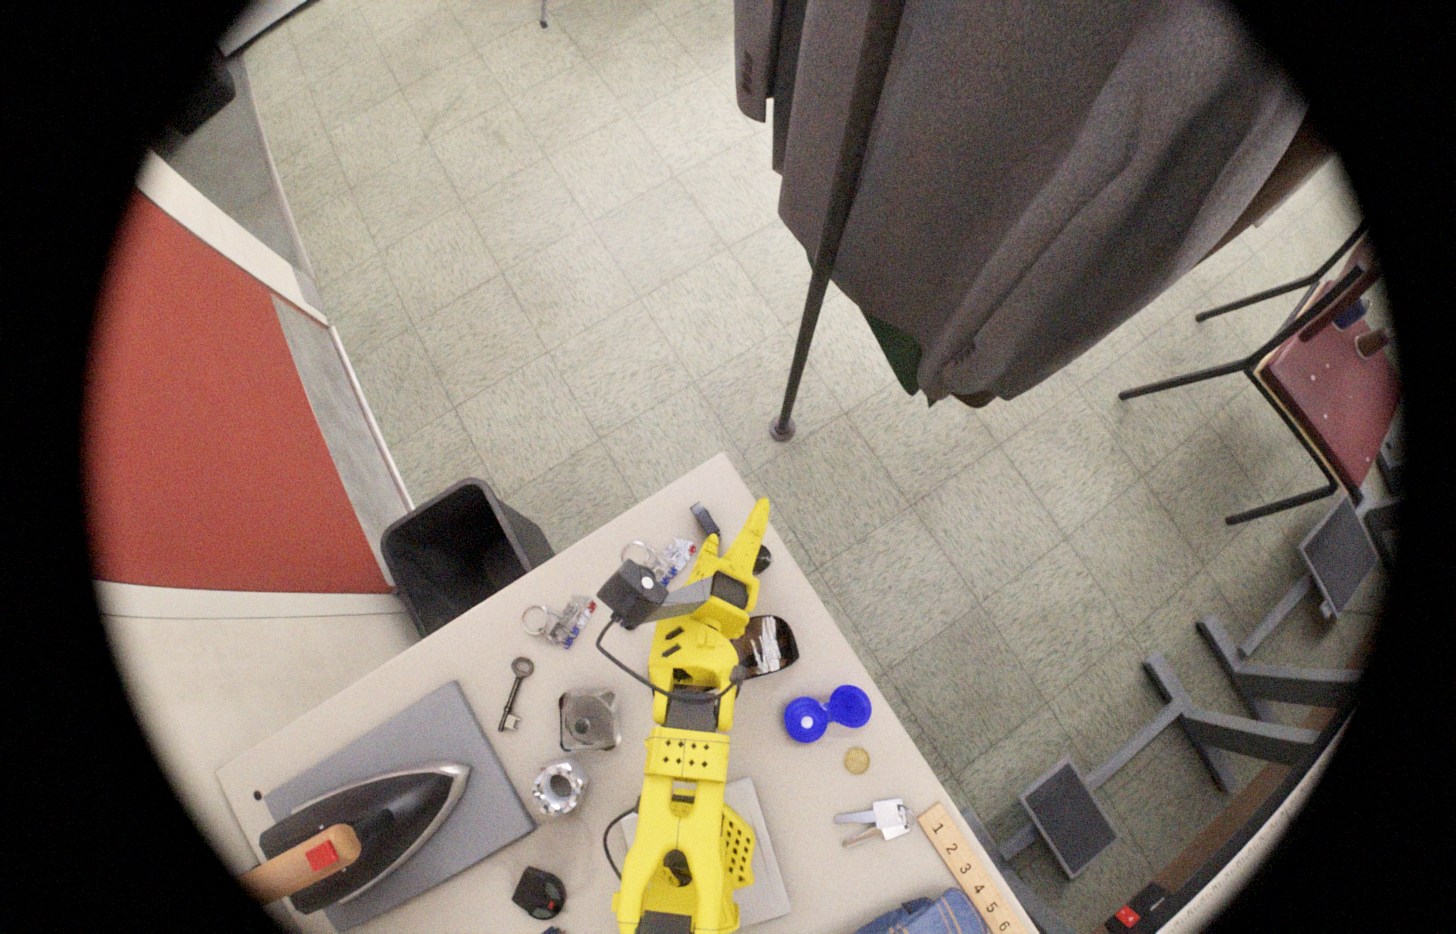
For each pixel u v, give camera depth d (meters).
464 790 0.537
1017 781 1.361
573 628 0.588
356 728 0.564
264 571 0.866
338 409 1.437
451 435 1.569
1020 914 0.521
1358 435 1.098
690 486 0.625
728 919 0.454
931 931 0.478
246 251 1.353
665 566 0.603
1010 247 0.484
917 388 1.040
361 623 1.039
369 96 1.862
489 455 1.556
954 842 0.536
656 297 1.666
